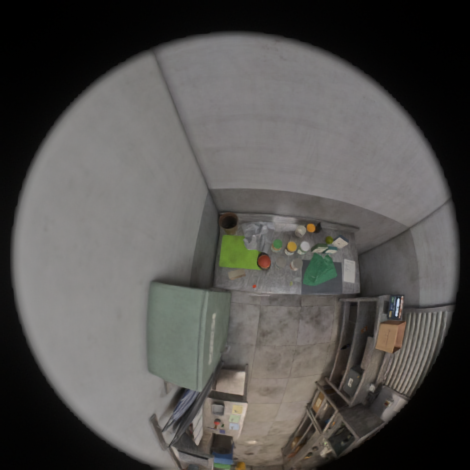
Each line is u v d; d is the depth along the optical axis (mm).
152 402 266
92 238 184
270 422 1156
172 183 470
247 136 475
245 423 1202
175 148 420
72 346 91
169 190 461
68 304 113
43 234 58
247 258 1137
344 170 509
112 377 163
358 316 1131
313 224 1082
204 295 378
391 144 178
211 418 695
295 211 1027
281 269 1087
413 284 542
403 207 474
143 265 372
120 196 245
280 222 1185
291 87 192
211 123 409
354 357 978
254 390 1449
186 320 362
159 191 403
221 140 506
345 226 1013
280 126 392
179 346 341
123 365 221
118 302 263
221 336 600
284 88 205
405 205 442
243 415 693
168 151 385
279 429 1045
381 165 334
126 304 292
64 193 89
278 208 1030
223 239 1204
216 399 778
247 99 285
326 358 1449
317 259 1057
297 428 979
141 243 357
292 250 999
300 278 1049
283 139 457
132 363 260
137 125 197
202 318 361
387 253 1034
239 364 1613
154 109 216
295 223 1158
